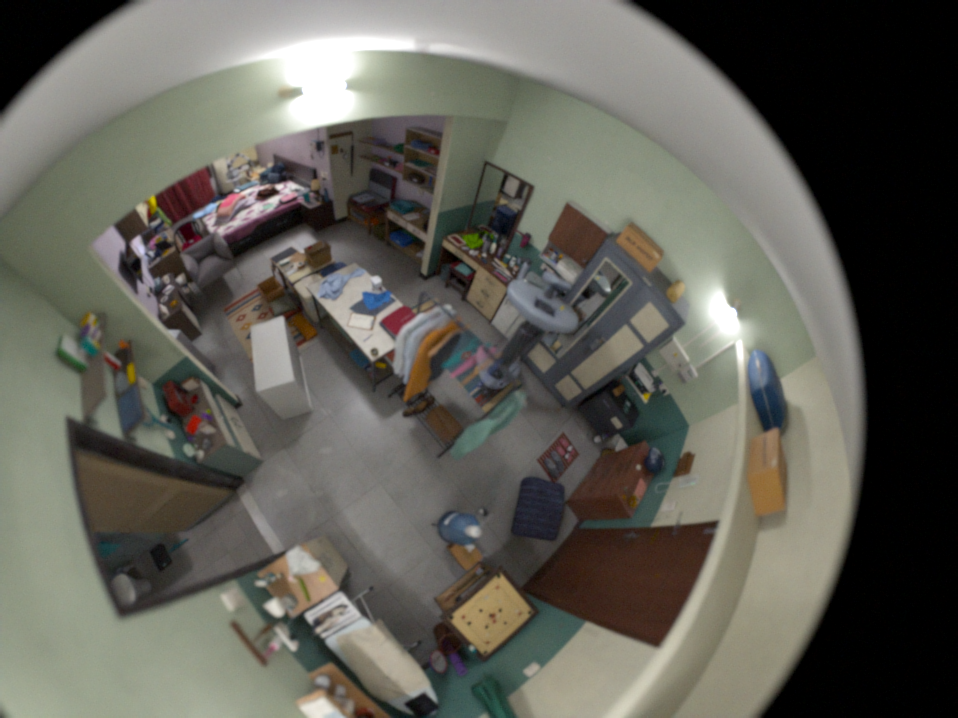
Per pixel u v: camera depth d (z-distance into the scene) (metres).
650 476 1.855
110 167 0.489
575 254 1.934
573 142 1.191
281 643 1.155
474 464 2.780
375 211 3.622
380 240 3.918
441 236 2.976
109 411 1.091
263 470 2.729
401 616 2.251
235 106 0.653
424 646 2.128
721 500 0.835
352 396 3.021
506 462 2.787
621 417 2.369
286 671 1.035
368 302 2.548
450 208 2.591
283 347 2.347
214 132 0.727
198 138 0.703
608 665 0.755
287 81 0.649
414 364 1.885
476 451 2.827
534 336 2.050
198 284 3.173
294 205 3.763
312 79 0.696
